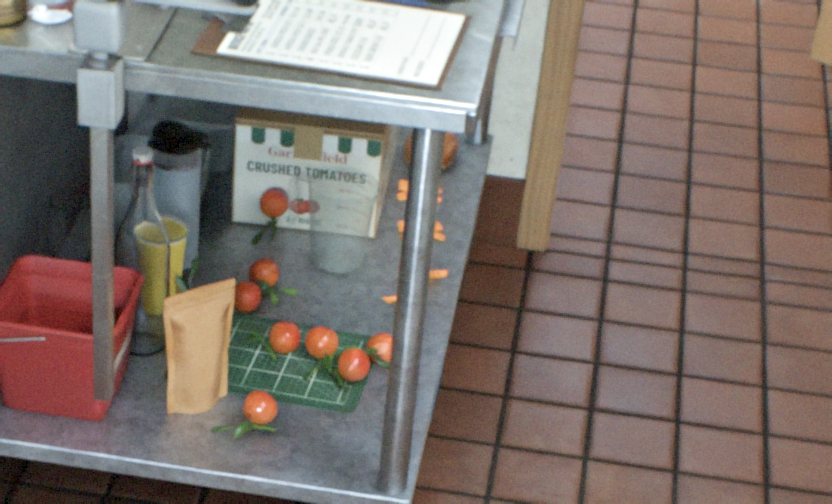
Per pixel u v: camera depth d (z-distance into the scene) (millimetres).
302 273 3218
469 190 3475
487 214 3829
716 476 3277
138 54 2379
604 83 4488
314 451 2818
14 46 2394
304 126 3212
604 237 3912
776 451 3341
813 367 3560
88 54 2345
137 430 2840
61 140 3378
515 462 3281
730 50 4669
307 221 3319
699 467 3294
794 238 3944
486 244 3865
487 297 3705
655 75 4536
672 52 4644
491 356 3540
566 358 3549
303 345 3038
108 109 2364
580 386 3475
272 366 2987
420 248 2500
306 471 2778
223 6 2265
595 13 4809
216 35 2439
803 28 4794
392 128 3392
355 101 2349
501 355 3544
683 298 3738
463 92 2348
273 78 2355
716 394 3474
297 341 2991
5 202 3097
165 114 3660
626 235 3922
